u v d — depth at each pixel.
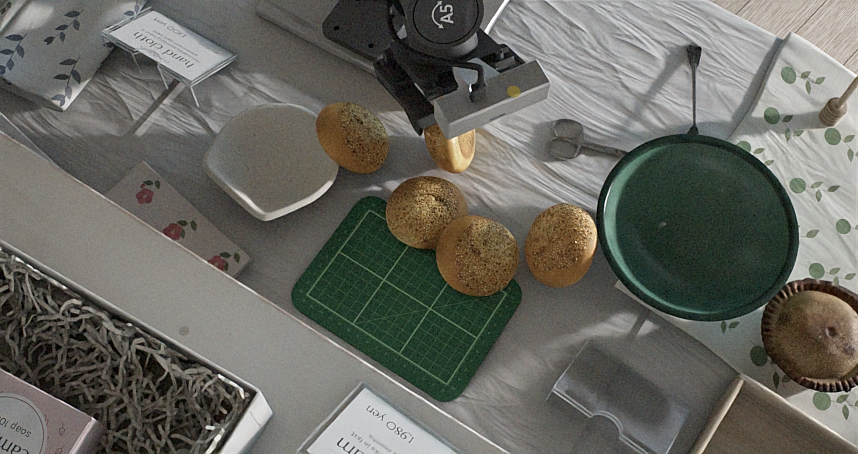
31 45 1.006
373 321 0.914
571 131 0.999
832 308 0.894
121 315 0.651
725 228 0.946
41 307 0.667
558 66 1.027
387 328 0.911
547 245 0.899
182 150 0.978
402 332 0.910
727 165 0.941
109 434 0.637
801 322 0.889
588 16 1.051
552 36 1.040
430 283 0.929
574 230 0.890
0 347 0.667
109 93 0.999
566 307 0.928
